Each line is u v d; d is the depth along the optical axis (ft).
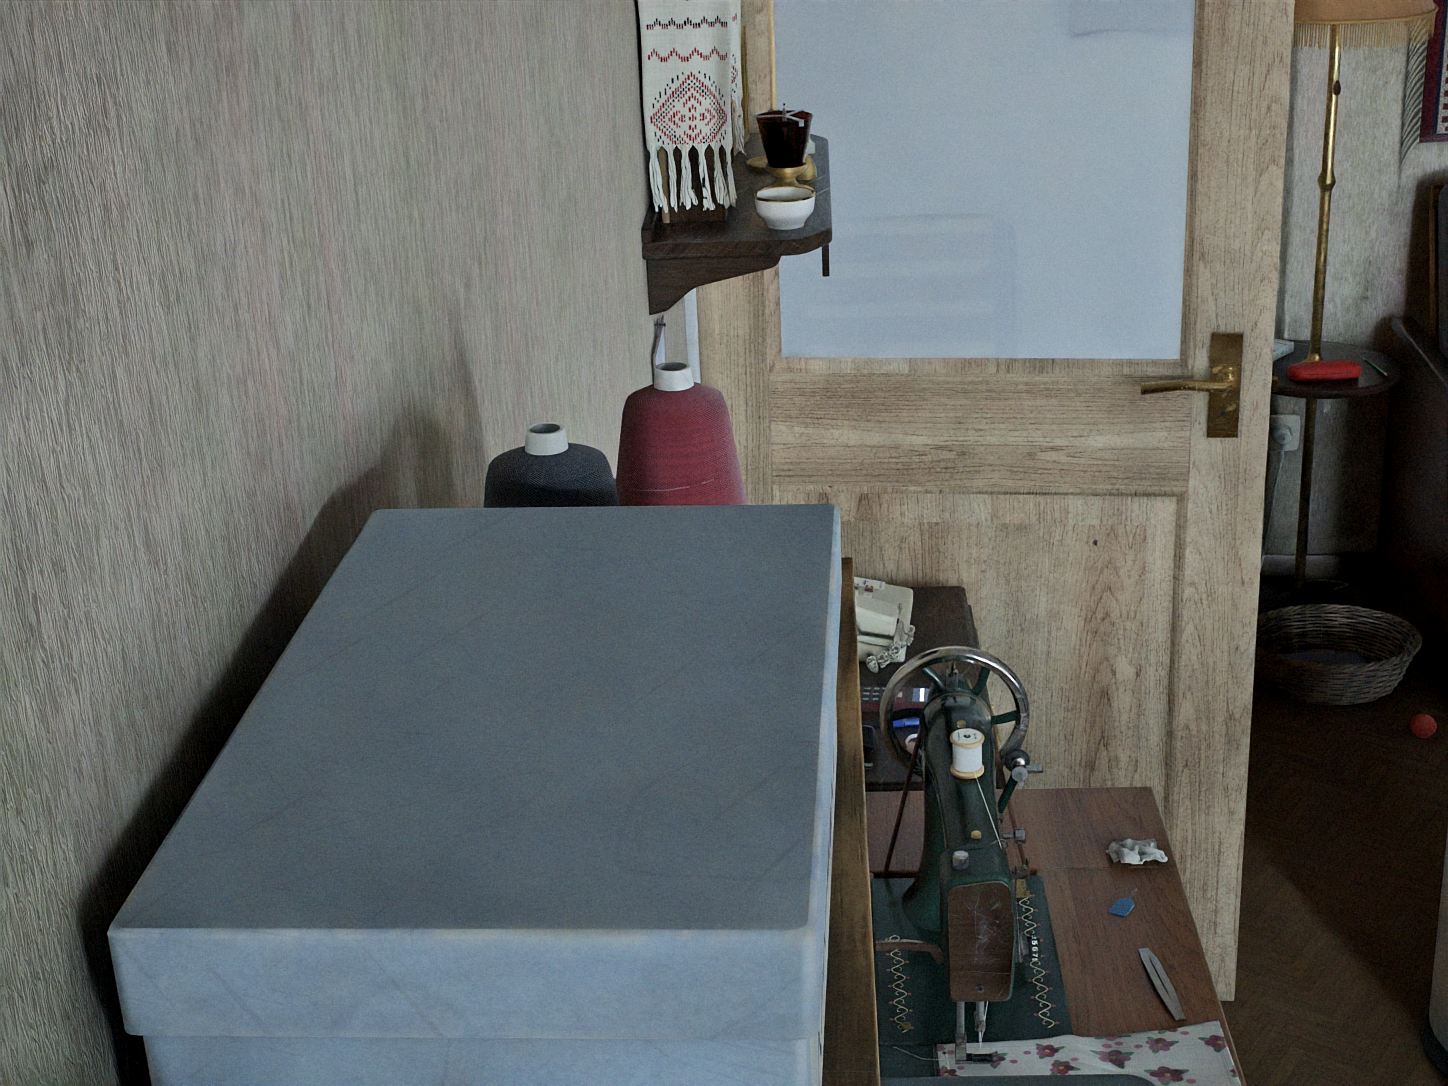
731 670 1.983
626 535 2.318
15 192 1.562
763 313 9.208
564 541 2.308
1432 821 11.825
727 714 1.897
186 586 1.952
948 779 6.099
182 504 1.947
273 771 1.826
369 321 2.765
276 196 2.309
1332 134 13.202
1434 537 13.374
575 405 5.007
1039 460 9.299
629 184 6.559
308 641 2.082
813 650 2.018
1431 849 11.543
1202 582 9.416
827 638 2.045
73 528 1.665
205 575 2.013
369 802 1.767
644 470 2.780
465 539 2.325
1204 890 10.019
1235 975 10.179
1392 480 14.337
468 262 3.548
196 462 1.993
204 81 2.050
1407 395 13.915
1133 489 9.292
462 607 2.148
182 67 1.980
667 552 2.267
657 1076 1.623
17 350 1.558
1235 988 10.378
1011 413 9.232
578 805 1.749
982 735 6.056
